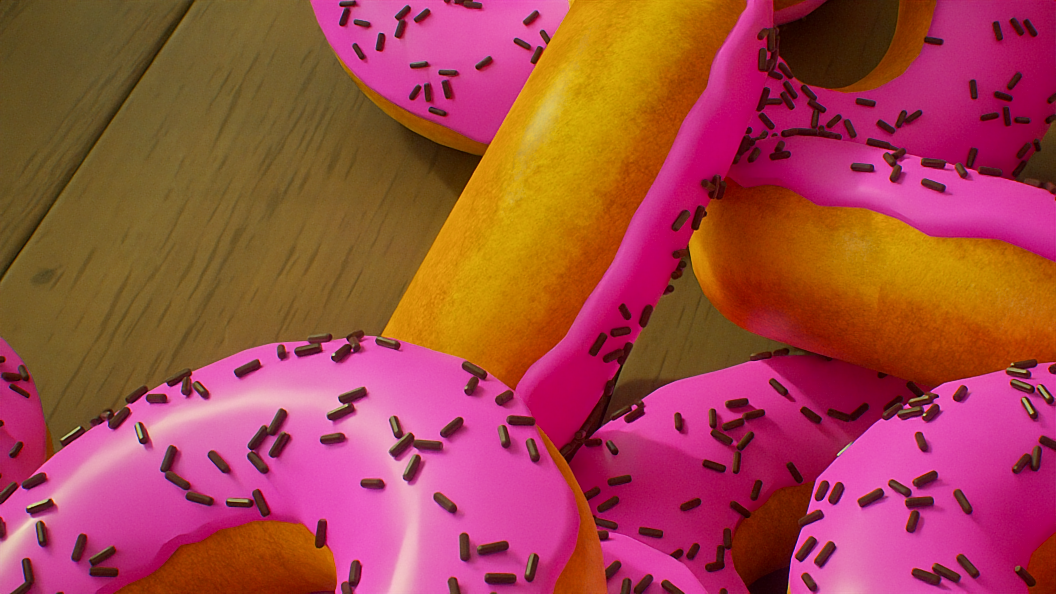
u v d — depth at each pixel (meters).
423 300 0.405
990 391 0.380
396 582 0.321
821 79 0.582
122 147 0.562
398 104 0.543
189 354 0.505
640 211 0.396
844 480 0.370
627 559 0.366
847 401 0.438
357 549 0.332
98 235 0.536
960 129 0.510
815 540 0.360
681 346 0.506
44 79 0.584
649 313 0.402
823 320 0.415
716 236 0.434
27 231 0.539
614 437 0.434
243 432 0.357
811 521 0.365
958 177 0.411
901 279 0.405
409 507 0.330
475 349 0.399
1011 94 0.514
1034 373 0.386
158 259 0.530
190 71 0.586
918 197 0.407
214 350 0.506
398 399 0.346
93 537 0.360
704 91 0.405
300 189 0.549
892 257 0.406
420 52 0.538
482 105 0.535
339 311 0.515
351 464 0.342
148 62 0.591
